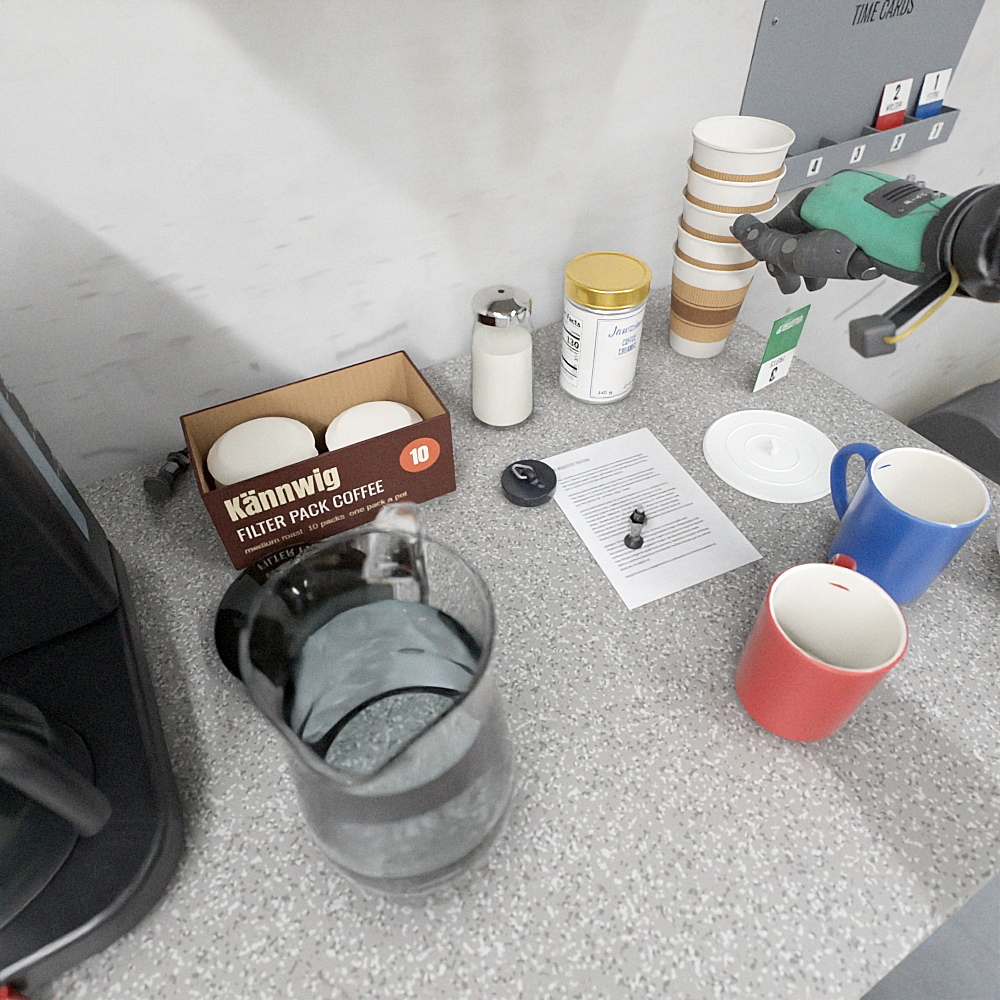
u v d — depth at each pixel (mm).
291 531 549
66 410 601
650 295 842
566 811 413
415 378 598
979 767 425
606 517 582
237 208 568
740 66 736
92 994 353
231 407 567
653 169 765
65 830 371
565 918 373
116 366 599
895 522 460
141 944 368
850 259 468
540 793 421
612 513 585
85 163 495
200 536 578
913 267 429
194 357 631
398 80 569
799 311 653
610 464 628
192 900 383
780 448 635
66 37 448
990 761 428
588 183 732
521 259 751
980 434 1292
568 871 389
